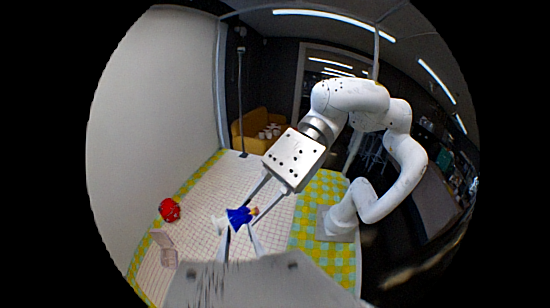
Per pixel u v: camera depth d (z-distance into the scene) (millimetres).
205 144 772
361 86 156
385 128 209
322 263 351
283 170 192
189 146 622
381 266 684
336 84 165
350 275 285
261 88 2346
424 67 529
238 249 380
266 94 2401
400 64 1058
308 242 433
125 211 160
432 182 843
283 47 1779
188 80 466
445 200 457
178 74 381
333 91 163
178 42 264
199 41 387
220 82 1094
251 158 889
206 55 501
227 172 742
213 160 827
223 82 1142
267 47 1821
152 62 193
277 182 717
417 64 629
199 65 491
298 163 190
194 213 466
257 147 1512
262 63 2036
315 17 812
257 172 772
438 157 860
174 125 474
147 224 287
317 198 637
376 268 687
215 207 524
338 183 741
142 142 289
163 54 227
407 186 174
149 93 259
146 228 272
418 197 1110
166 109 393
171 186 501
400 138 213
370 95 150
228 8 527
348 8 432
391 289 352
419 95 1328
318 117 202
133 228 181
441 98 732
